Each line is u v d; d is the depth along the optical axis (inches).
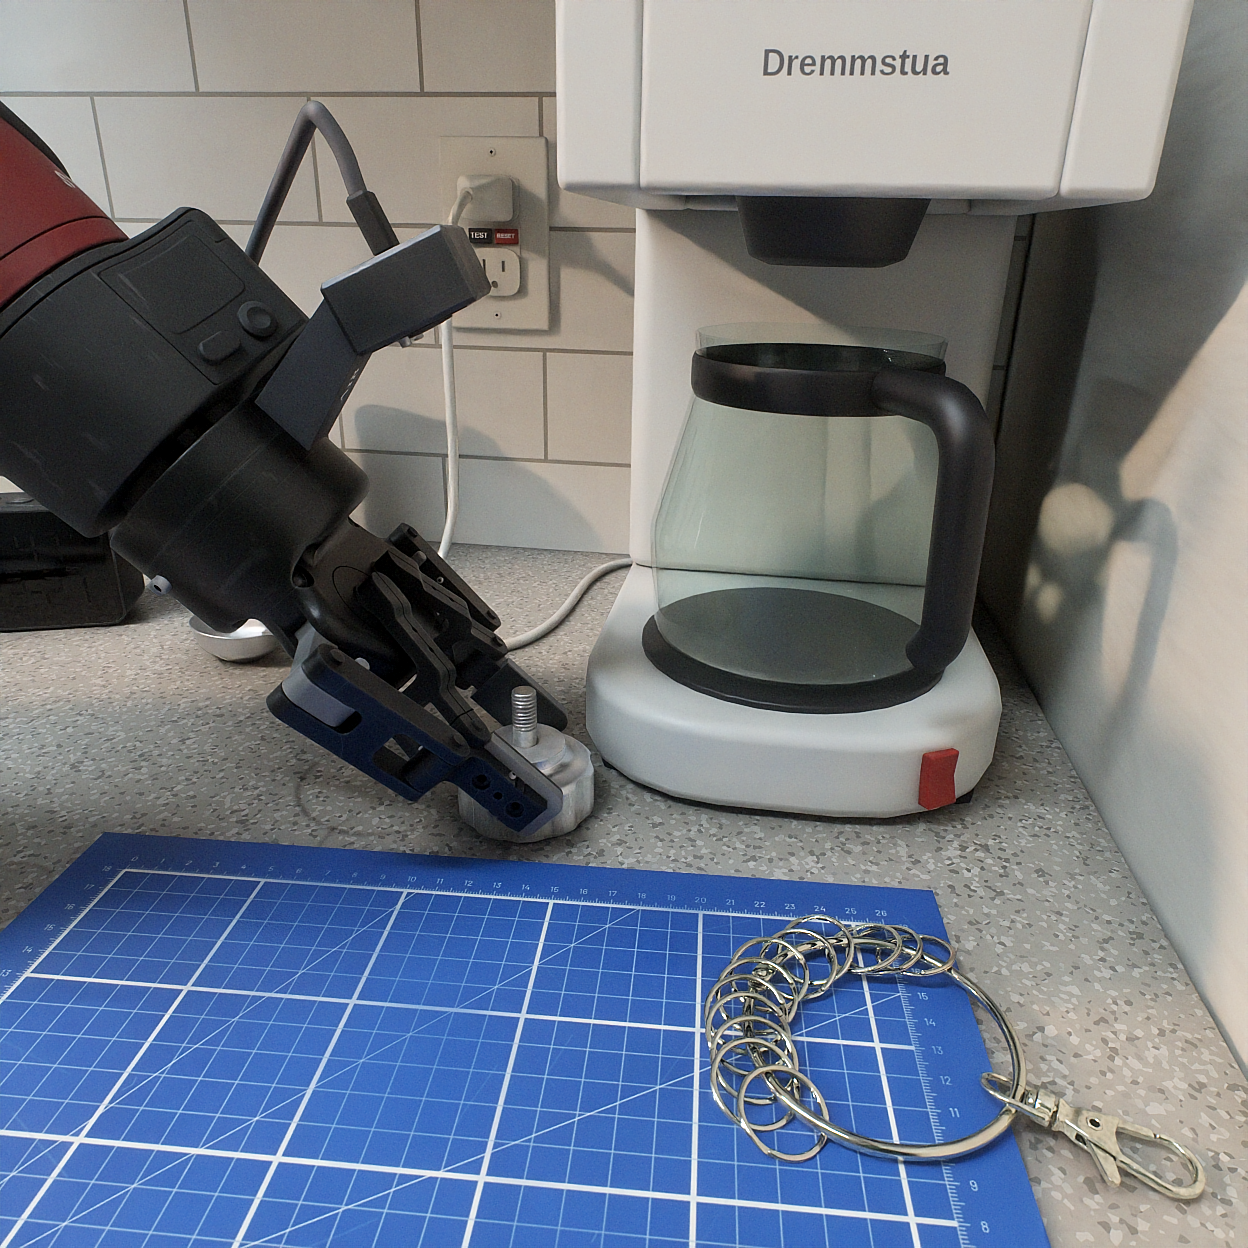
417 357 24.98
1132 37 10.11
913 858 13.47
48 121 24.12
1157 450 13.86
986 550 23.90
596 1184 8.58
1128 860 13.77
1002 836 14.01
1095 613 15.88
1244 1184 8.85
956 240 16.89
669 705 14.35
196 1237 8.05
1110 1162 8.74
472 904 12.15
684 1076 9.71
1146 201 15.03
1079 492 17.16
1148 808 13.23
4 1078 9.52
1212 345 12.37
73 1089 9.41
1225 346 12.01
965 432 11.52
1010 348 23.01
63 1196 8.37
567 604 21.93
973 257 16.96
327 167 23.49
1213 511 11.99
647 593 18.90
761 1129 9.09
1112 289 16.27
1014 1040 9.95
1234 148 12.18
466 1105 9.33
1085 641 16.26
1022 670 19.90
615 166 11.37
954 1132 9.16
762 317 17.90
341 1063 9.77
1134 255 15.37
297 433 11.72
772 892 12.49
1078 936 12.00
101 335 10.46
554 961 11.22
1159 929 12.16
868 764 13.65
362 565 13.13
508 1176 8.63
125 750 15.82
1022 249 21.82
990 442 11.57
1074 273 18.45
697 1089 9.56
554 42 21.68
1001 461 23.07
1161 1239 8.34
